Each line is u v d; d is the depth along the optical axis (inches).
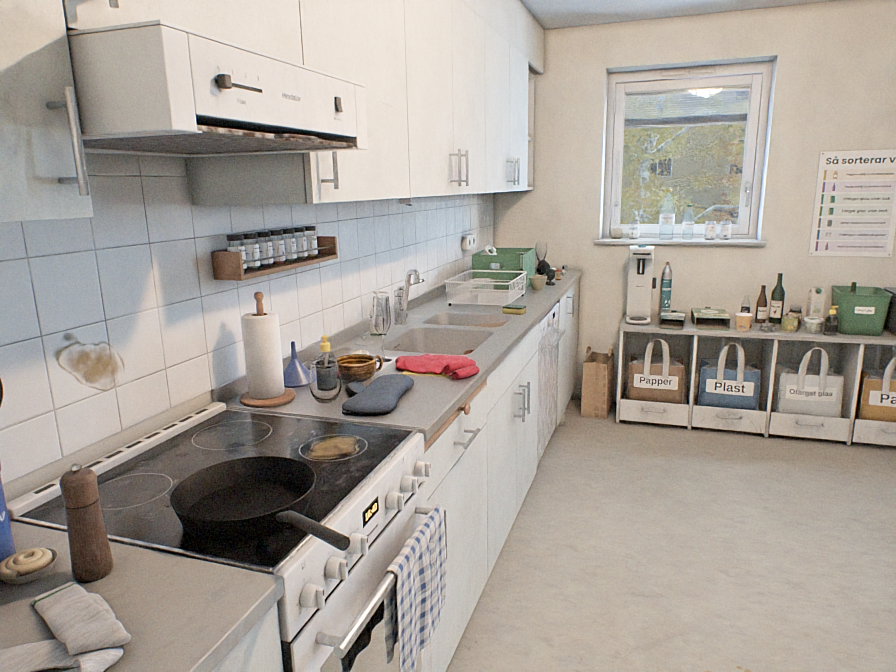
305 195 57.88
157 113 33.14
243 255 65.83
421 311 115.63
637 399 154.18
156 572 37.99
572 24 150.63
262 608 35.48
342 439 57.42
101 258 52.39
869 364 149.17
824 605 87.79
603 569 96.97
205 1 43.14
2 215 30.81
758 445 141.05
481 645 81.47
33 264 46.77
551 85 157.86
